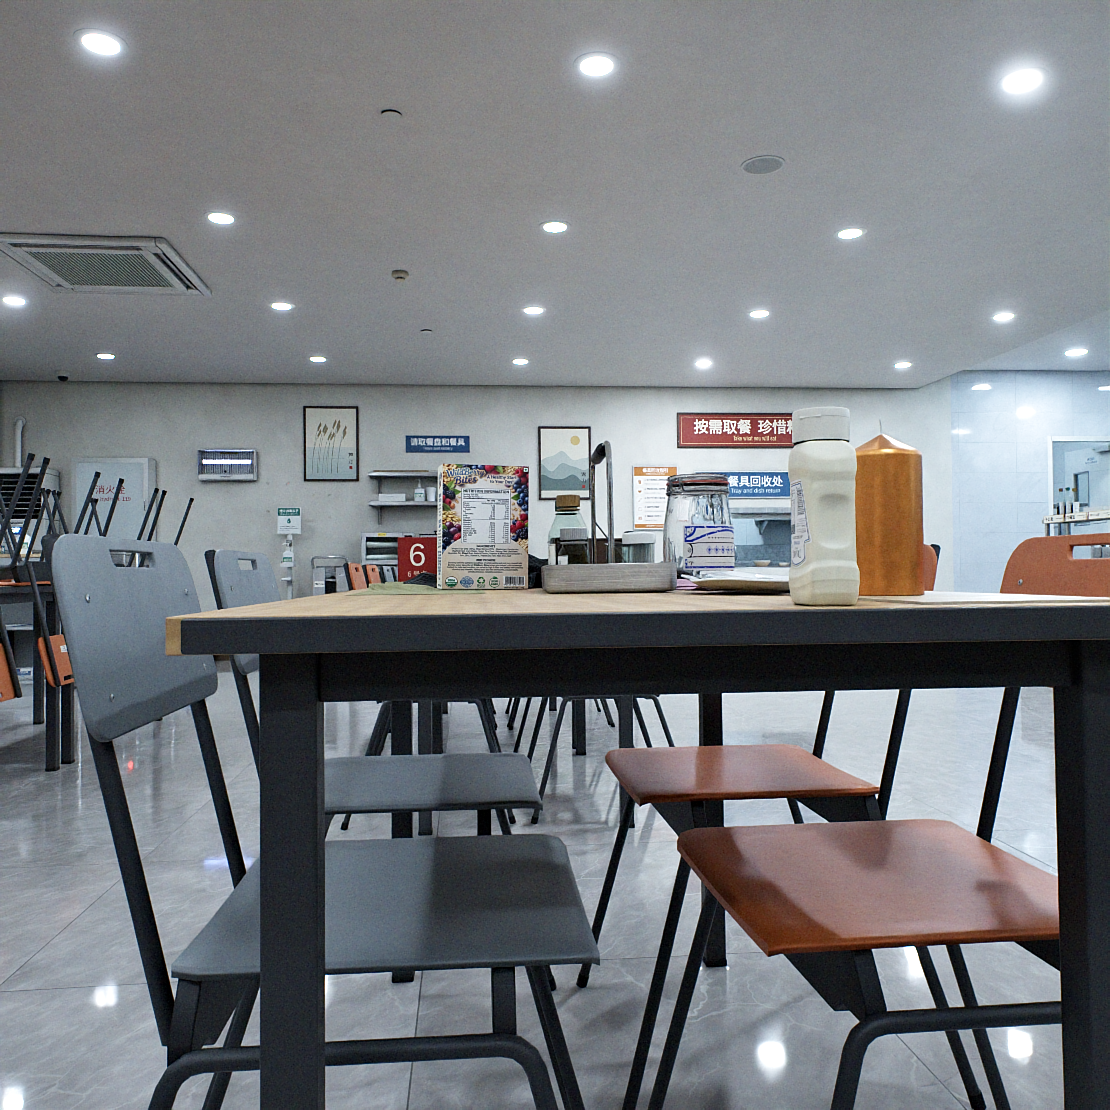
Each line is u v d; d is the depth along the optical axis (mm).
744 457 9264
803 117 3782
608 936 2026
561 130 3866
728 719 4967
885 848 1126
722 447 9228
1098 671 722
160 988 828
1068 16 3127
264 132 3863
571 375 8639
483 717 2957
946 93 3611
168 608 1040
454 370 8377
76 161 4124
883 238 5168
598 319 6741
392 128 3836
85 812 3154
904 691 1466
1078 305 6545
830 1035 1590
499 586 1522
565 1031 1611
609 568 1173
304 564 8853
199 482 8778
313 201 4573
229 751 4214
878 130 3903
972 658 723
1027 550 1217
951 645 722
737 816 3003
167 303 6256
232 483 8805
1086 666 722
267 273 5652
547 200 4586
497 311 6509
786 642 649
